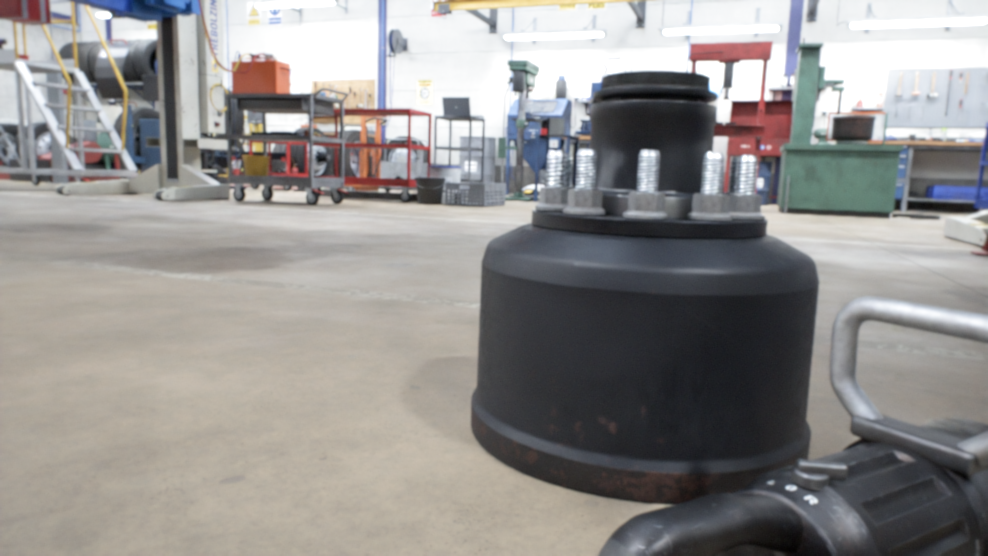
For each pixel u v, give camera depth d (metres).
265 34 12.340
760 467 0.684
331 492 0.671
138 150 9.006
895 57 9.147
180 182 6.433
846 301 1.877
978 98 8.887
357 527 0.607
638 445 0.668
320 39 11.983
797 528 0.407
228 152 5.881
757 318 0.662
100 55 8.810
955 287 2.214
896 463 0.480
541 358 0.702
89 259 2.191
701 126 0.757
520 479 0.713
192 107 6.441
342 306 1.578
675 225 0.692
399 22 11.447
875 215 6.857
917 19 8.442
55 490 0.656
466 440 0.813
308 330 1.335
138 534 0.584
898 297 1.975
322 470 0.719
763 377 0.676
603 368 0.668
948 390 1.079
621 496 0.673
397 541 0.586
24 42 7.724
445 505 0.652
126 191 6.572
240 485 0.679
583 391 0.679
